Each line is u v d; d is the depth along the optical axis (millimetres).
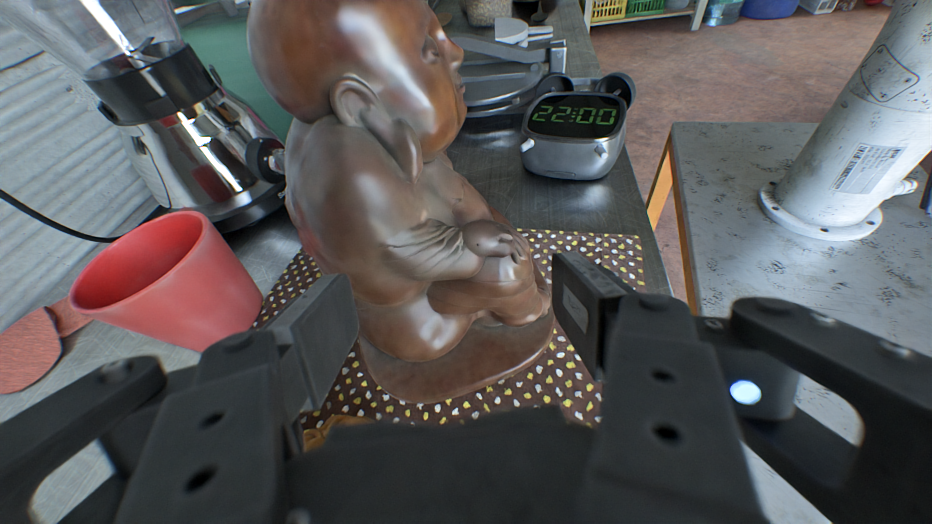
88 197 456
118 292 293
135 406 57
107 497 59
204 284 273
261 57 147
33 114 405
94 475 264
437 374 260
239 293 307
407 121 163
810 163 405
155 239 312
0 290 378
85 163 454
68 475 267
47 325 357
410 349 234
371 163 150
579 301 85
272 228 431
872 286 376
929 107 311
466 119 540
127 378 58
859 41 2216
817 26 2436
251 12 143
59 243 427
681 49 2504
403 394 254
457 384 253
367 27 140
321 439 170
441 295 224
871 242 411
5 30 384
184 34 484
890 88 320
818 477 51
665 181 696
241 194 402
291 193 178
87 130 454
